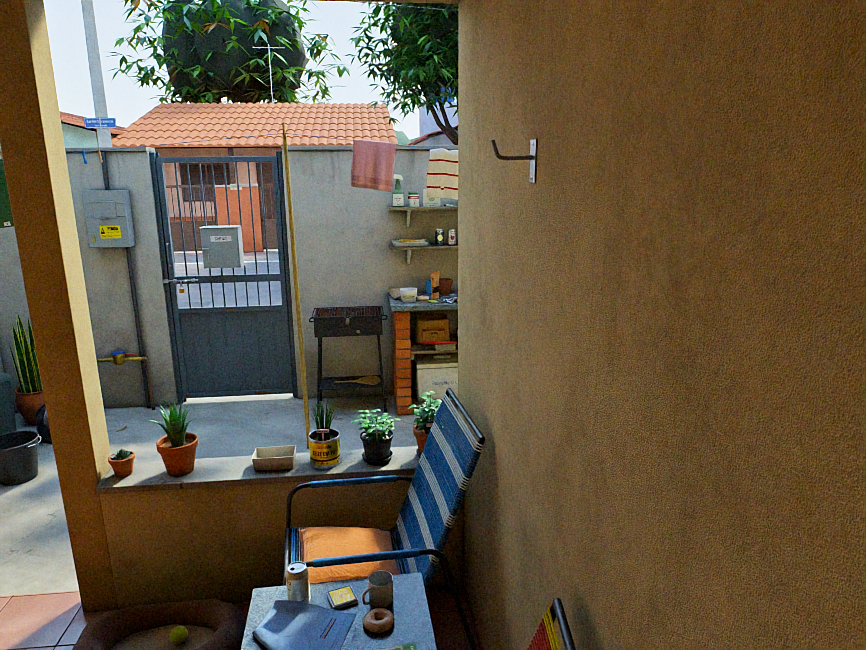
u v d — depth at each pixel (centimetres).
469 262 227.4
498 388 186.0
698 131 71.9
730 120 65.6
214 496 248.3
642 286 87.9
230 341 484.5
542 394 139.9
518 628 171.5
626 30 89.7
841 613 52.5
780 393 59.4
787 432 58.6
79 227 445.6
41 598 264.6
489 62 181.2
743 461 65.7
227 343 484.2
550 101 126.1
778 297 59.2
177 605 245.8
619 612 100.4
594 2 101.1
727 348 67.8
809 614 56.4
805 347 55.7
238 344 485.8
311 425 445.6
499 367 183.5
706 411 72.5
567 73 115.4
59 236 218.6
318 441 249.3
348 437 424.9
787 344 58.1
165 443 251.7
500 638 196.7
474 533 238.9
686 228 75.4
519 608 169.5
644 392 88.6
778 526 60.3
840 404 51.8
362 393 503.0
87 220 433.0
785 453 59.0
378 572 182.0
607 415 102.5
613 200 96.8
